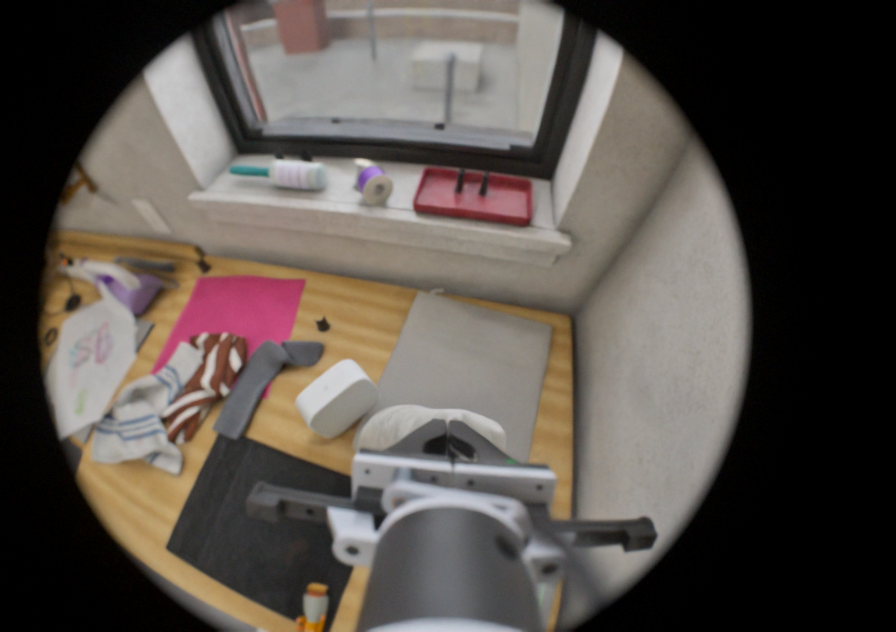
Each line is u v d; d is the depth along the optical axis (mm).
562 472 494
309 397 470
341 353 639
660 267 395
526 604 69
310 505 128
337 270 781
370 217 567
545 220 534
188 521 474
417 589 71
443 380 596
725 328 259
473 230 533
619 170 403
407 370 609
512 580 75
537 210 549
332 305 706
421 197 579
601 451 461
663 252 392
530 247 531
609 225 481
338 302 710
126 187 697
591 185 436
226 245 810
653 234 422
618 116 346
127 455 505
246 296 734
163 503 493
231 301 729
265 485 138
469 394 576
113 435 554
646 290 424
